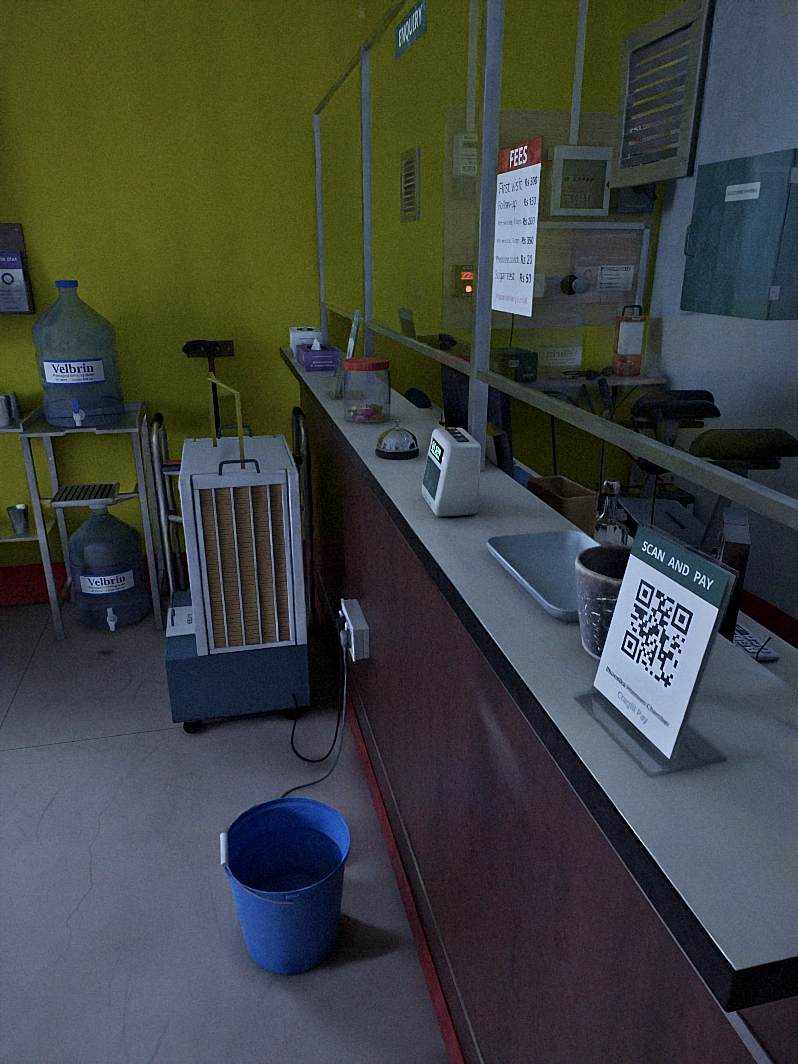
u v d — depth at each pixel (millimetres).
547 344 3153
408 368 3053
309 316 2893
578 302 3101
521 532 971
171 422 2914
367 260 1960
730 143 2630
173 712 2130
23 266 2605
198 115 2575
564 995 782
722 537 807
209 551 1993
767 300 2235
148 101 2527
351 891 1666
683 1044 560
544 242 2981
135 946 1534
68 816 1888
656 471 1805
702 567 501
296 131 2660
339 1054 1327
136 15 2437
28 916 1603
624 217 3020
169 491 2849
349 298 2273
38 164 2519
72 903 1635
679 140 635
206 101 2566
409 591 1340
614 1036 674
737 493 595
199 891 1666
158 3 2439
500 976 995
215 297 2791
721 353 2769
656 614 542
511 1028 967
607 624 634
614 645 586
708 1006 524
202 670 2105
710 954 396
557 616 731
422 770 1355
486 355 1172
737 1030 488
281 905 1374
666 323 3093
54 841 1808
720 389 2791
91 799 1947
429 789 1313
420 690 1319
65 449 2859
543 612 755
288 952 1437
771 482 2568
